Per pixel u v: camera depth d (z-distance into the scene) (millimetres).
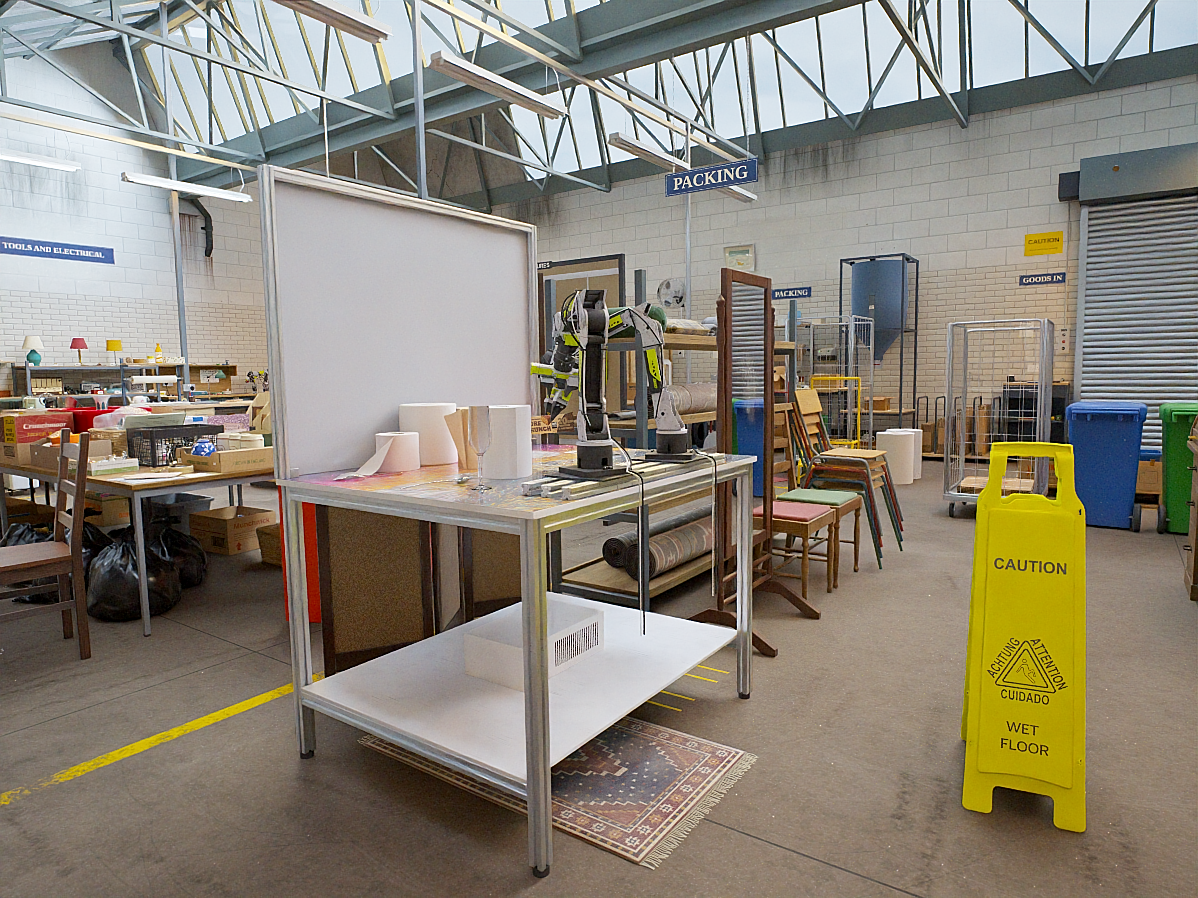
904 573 4171
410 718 2007
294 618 2201
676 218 11590
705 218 11307
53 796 2053
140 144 8697
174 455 3963
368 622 2686
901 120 9485
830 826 1875
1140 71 8029
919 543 4873
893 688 2678
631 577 3709
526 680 1666
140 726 2468
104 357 10867
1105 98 8335
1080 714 1846
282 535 3463
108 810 1985
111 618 3524
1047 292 8830
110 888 1677
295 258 2197
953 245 9372
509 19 6136
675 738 2324
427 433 2409
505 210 13579
